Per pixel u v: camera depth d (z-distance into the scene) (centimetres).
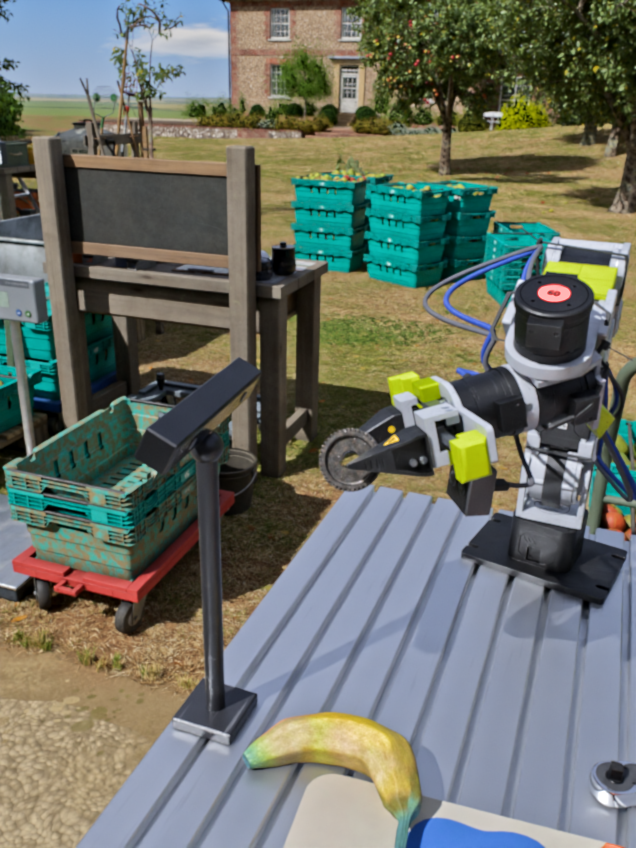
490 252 595.2
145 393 347.9
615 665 80.8
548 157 1809.6
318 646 82.5
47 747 178.7
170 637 215.2
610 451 67.3
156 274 289.1
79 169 283.3
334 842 60.3
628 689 78.4
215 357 447.4
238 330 275.7
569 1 934.4
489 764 68.3
